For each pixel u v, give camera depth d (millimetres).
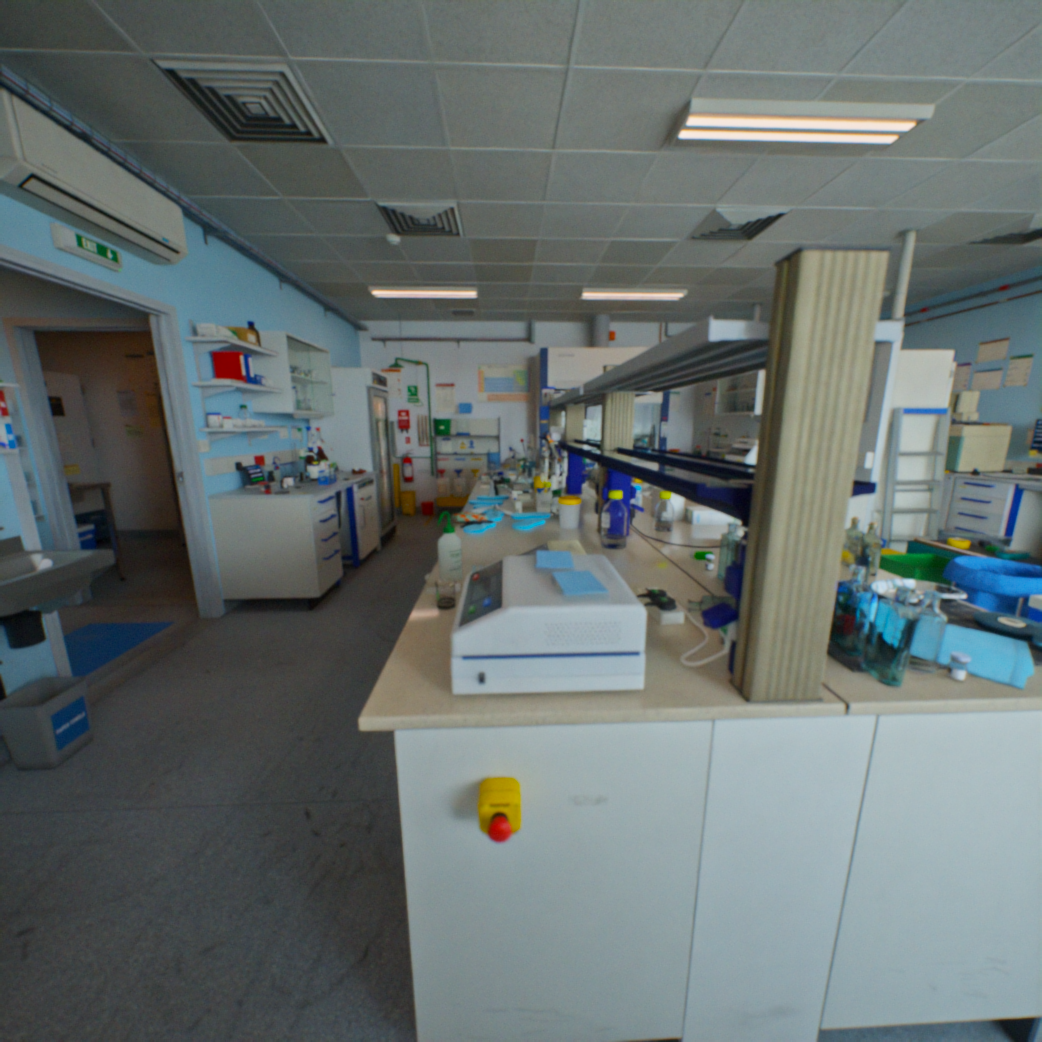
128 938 1232
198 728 2088
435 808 800
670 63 1911
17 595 1597
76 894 1349
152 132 2350
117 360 5208
